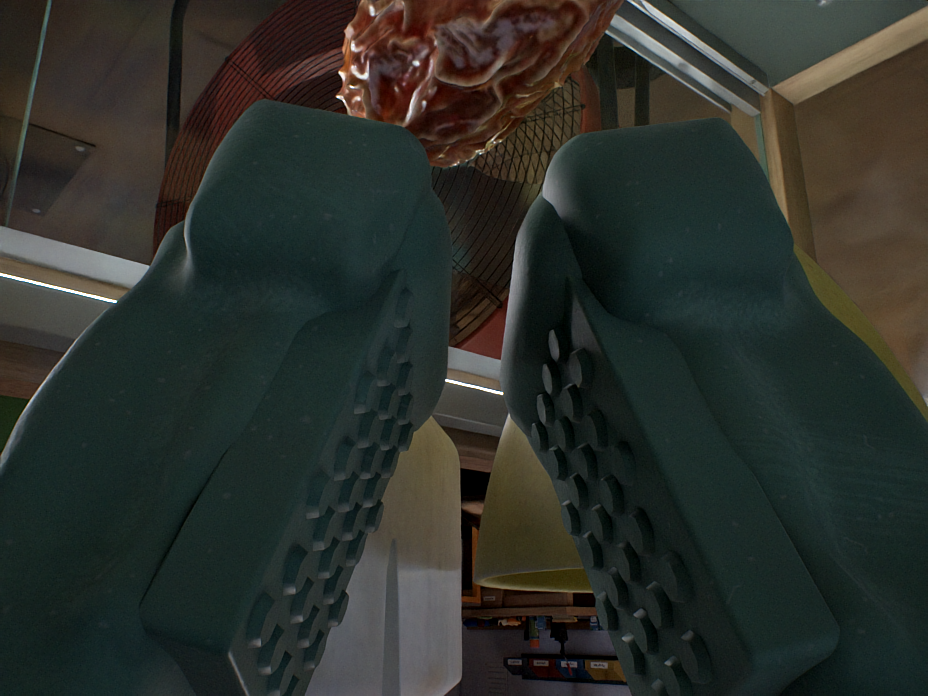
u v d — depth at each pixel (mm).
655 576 54
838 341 60
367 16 101
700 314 58
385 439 66
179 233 65
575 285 61
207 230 57
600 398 59
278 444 51
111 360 56
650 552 54
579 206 59
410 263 61
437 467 226
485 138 106
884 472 53
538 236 63
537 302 65
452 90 98
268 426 52
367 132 59
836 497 52
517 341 70
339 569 61
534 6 90
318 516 51
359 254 56
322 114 61
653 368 56
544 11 90
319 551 56
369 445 60
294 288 57
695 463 51
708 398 54
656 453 51
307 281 57
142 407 54
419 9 96
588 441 60
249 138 58
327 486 51
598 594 66
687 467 51
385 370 60
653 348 57
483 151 109
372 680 193
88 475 51
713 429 53
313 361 55
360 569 198
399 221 59
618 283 57
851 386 57
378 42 99
